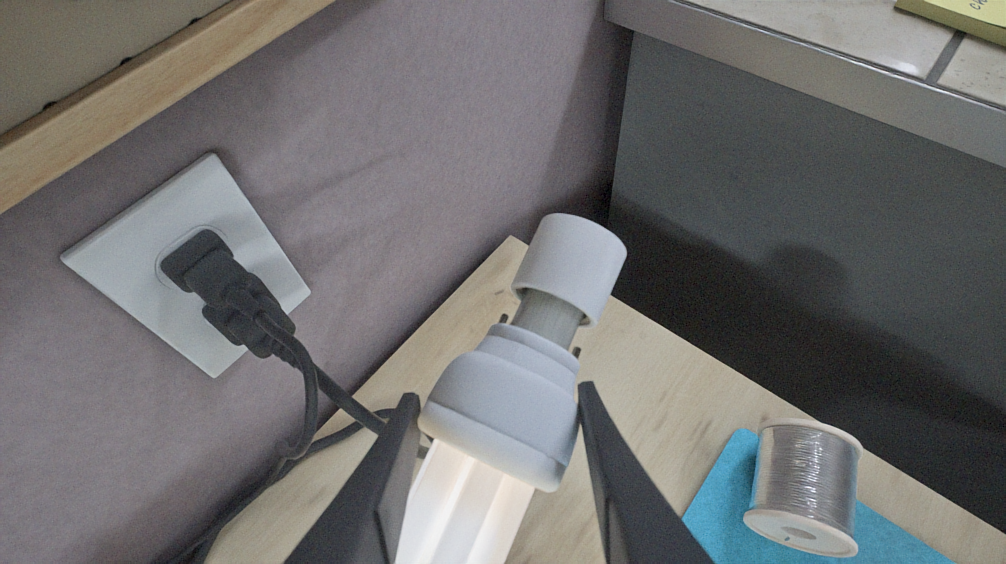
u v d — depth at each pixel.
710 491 0.346
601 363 0.404
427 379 0.408
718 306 0.605
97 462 0.273
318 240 0.316
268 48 0.233
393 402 0.400
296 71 0.249
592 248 0.160
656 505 0.108
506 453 0.135
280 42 0.236
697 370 0.396
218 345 0.290
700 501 0.344
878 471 0.349
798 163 0.418
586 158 0.561
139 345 0.258
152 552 0.342
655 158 0.513
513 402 0.139
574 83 0.460
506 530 0.143
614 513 0.108
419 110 0.327
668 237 0.579
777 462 0.311
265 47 0.232
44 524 0.267
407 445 0.144
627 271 0.675
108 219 0.217
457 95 0.348
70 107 0.163
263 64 0.235
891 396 0.525
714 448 0.365
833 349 0.532
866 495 0.342
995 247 0.365
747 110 0.416
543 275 0.158
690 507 0.342
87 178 0.204
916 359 0.474
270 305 0.268
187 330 0.269
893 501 0.339
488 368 0.145
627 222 0.608
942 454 0.533
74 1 0.155
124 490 0.297
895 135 0.357
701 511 0.340
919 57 0.339
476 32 0.331
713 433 0.370
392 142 0.323
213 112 0.229
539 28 0.380
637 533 0.101
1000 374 0.429
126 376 0.261
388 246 0.372
